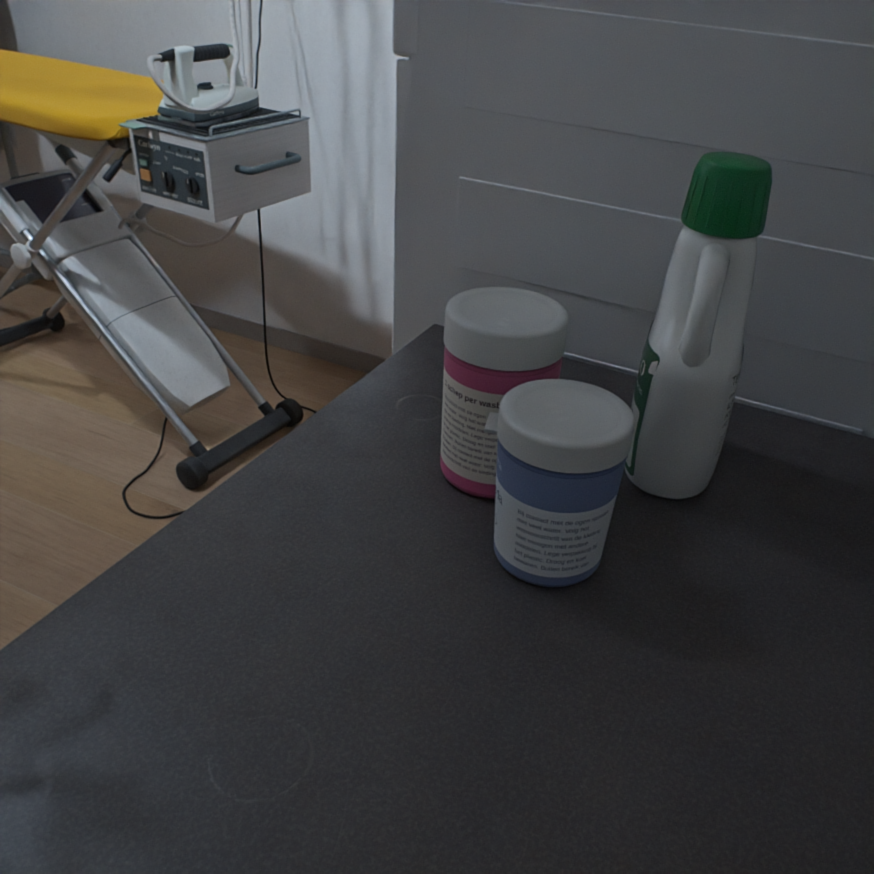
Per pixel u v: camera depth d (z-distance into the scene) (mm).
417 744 469
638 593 590
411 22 833
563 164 835
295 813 428
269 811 428
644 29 746
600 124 801
